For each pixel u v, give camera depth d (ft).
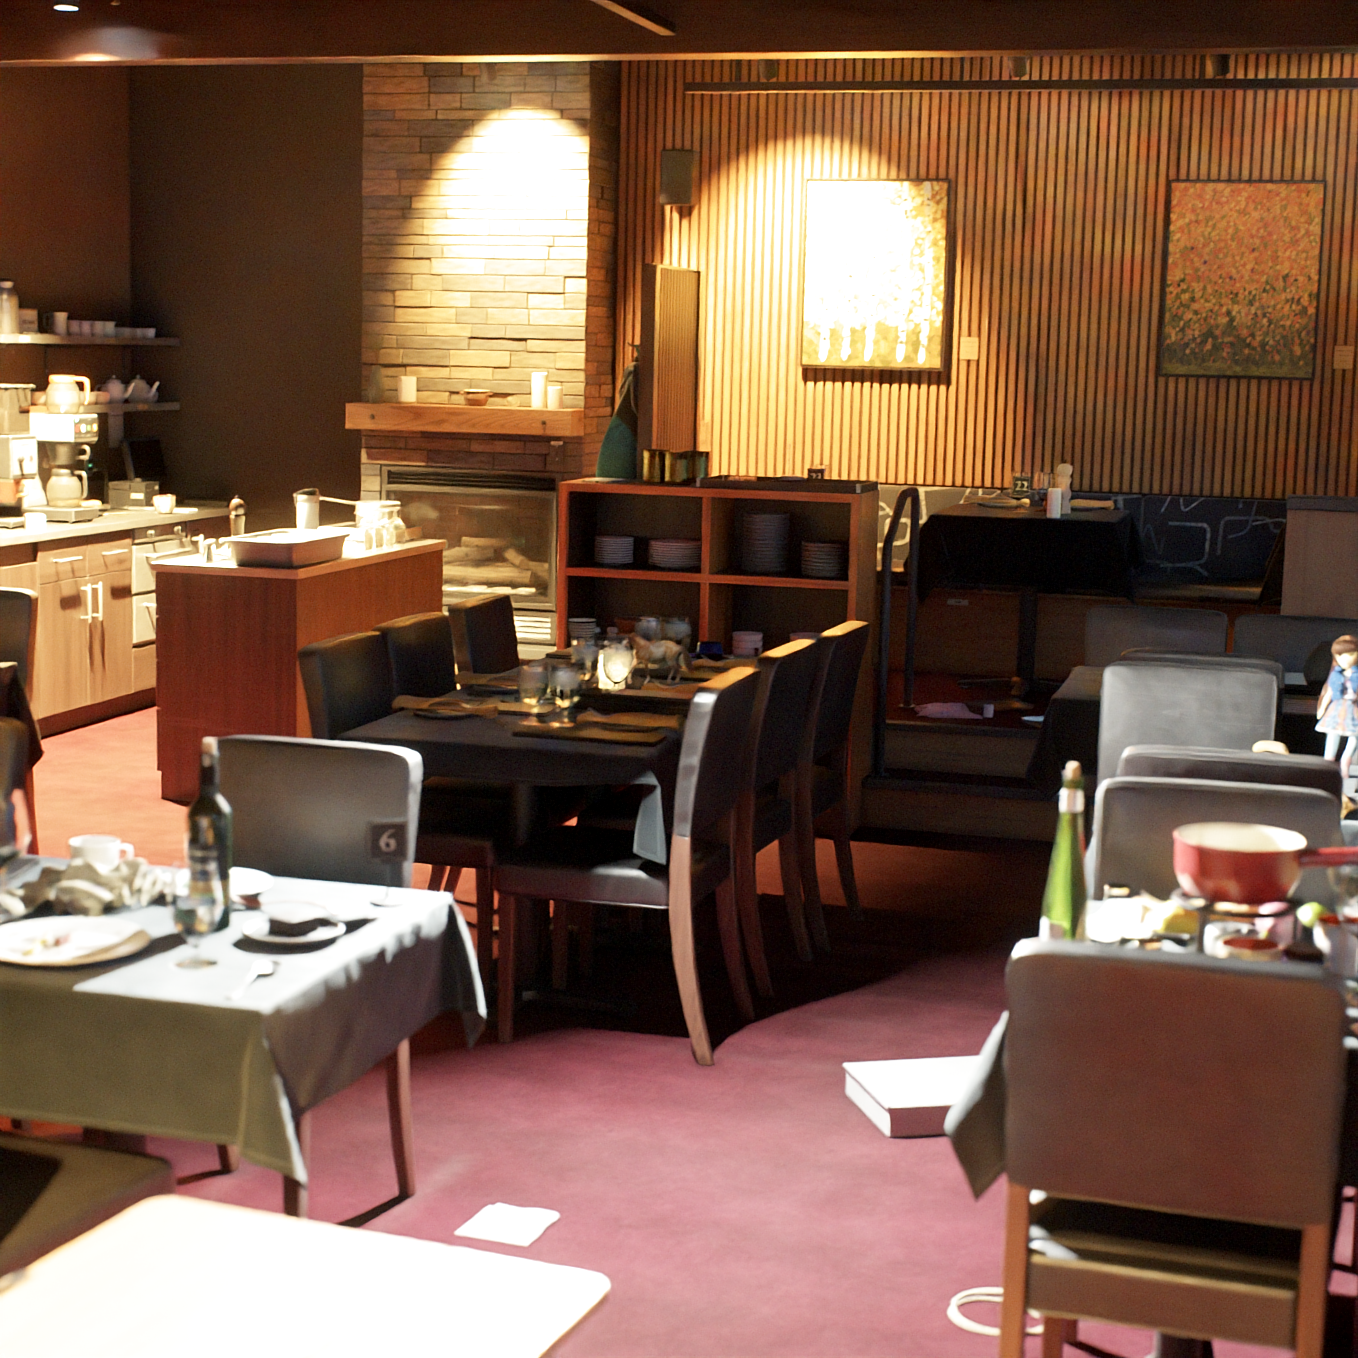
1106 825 14.352
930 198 33.729
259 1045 11.013
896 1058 18.564
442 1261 8.397
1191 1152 10.271
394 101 34.529
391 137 34.611
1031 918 23.312
